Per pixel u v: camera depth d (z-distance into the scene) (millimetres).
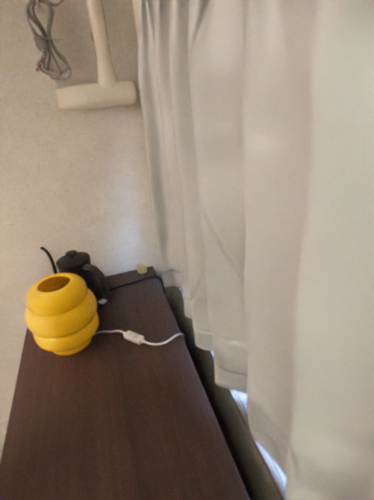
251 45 363
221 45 472
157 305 1096
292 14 328
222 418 967
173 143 768
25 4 911
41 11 924
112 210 1198
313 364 346
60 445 705
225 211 566
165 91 725
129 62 1030
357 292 294
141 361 889
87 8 950
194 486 612
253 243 462
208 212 581
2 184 1071
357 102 239
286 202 405
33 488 635
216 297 656
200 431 703
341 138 253
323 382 351
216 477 622
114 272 1296
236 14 445
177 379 827
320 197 279
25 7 870
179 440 690
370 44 223
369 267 282
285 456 572
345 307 304
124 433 715
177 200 832
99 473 648
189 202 703
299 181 382
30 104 1005
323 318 318
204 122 523
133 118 1096
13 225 1129
